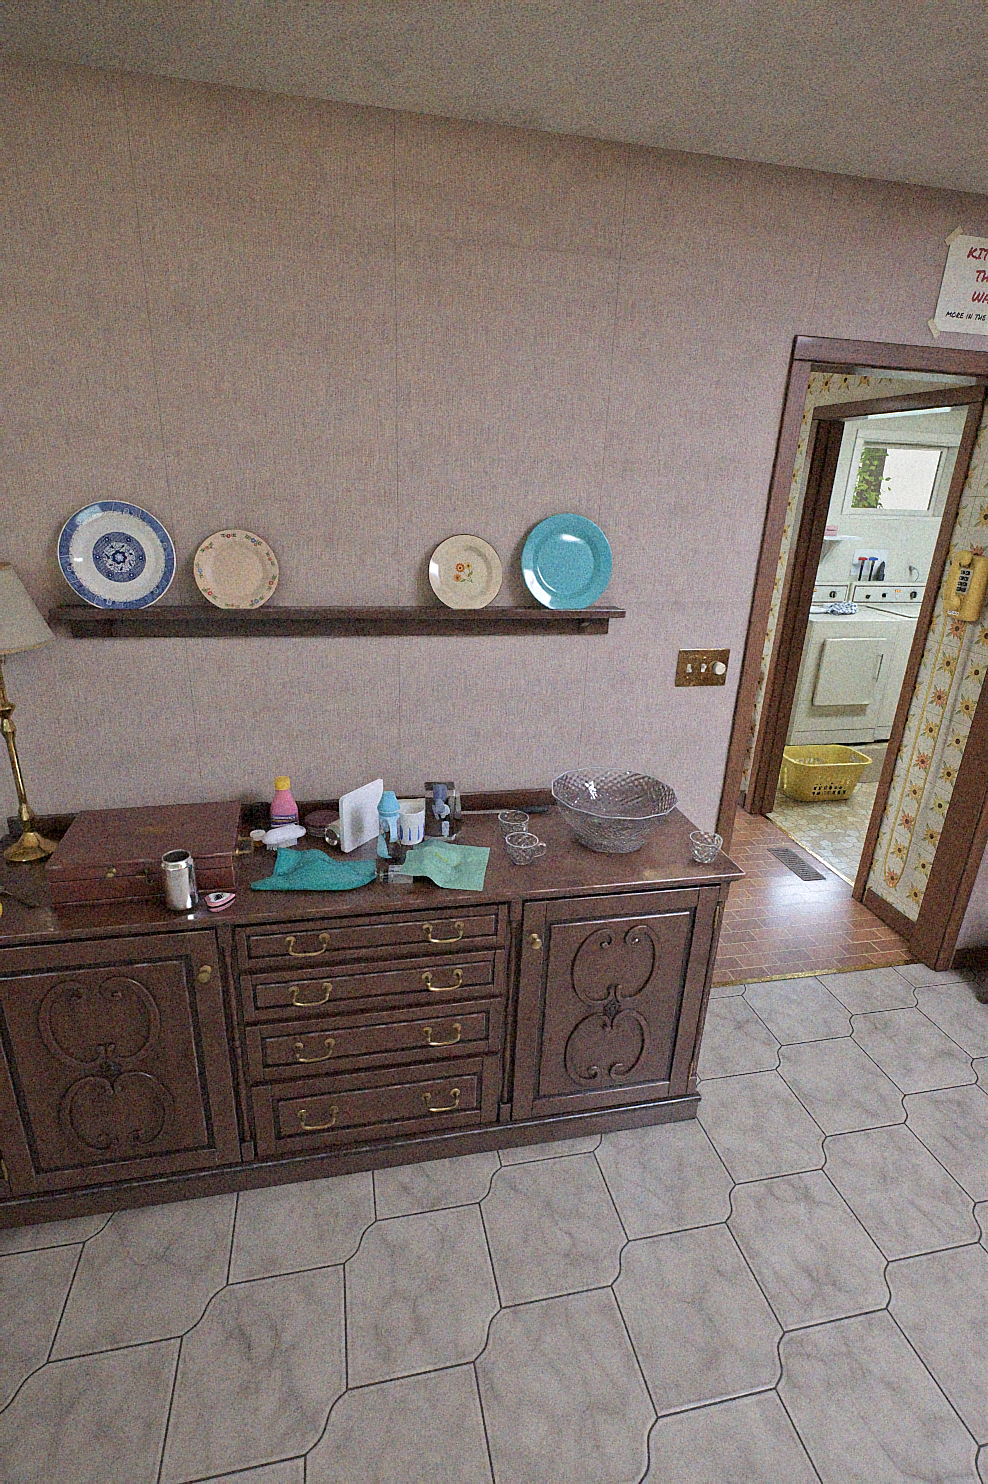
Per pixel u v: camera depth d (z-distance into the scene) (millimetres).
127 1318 1564
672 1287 1666
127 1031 1622
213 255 1556
